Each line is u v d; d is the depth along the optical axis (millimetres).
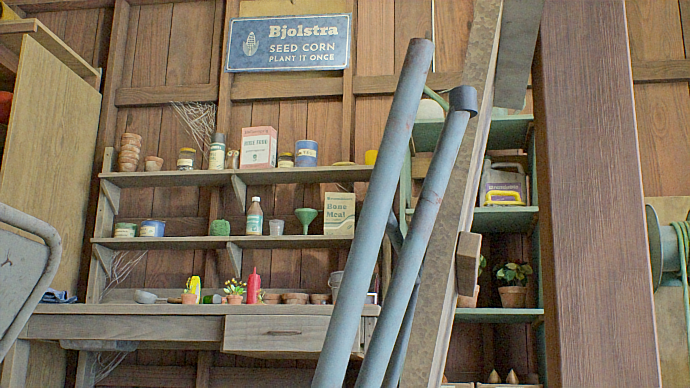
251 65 3327
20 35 3040
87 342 2597
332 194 2948
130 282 3227
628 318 624
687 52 3078
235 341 2318
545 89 696
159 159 3127
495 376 2550
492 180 2815
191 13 3580
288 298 2805
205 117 3401
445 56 3271
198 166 3333
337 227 2910
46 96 2960
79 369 2960
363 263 515
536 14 678
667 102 3032
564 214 659
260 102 3371
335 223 2914
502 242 2988
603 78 689
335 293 2749
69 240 3109
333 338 503
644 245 639
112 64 3465
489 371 2764
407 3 3381
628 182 657
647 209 2566
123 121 3470
